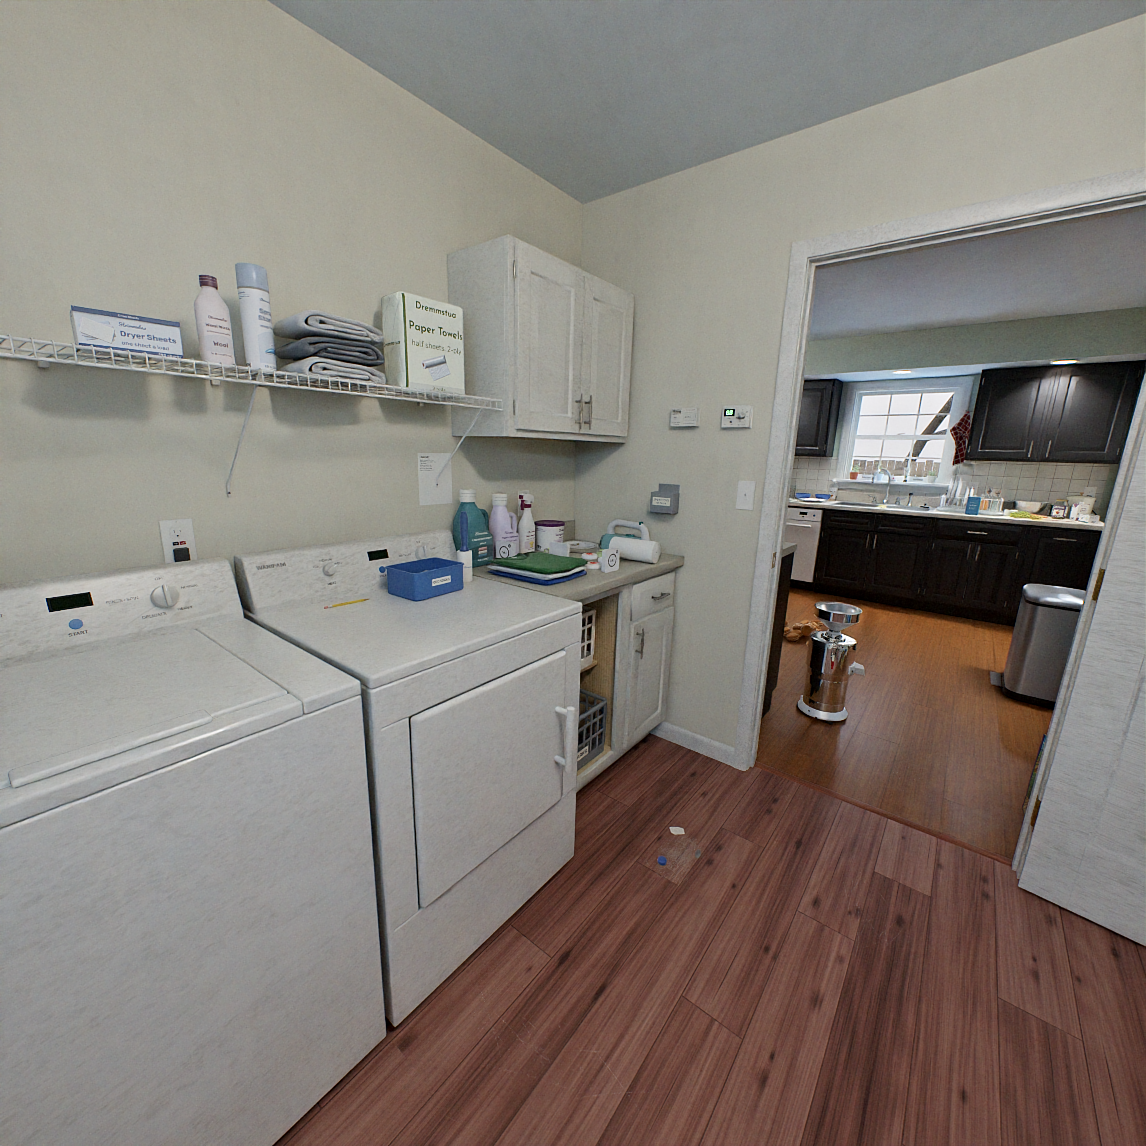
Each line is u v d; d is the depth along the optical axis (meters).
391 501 1.787
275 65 1.318
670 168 1.987
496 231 1.949
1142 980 1.377
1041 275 3.008
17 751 0.713
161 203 1.189
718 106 1.627
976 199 1.494
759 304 1.907
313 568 1.438
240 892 0.854
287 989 0.953
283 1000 0.950
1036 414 4.175
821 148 1.708
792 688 3.066
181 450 1.296
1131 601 1.388
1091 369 3.942
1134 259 2.740
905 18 1.285
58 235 1.072
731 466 2.073
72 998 0.698
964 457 4.656
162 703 0.854
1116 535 1.390
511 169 1.956
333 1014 1.044
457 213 1.804
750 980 1.350
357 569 1.534
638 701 2.180
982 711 2.844
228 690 0.905
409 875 1.145
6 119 0.993
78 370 1.128
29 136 1.019
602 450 2.447
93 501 1.182
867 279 3.153
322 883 0.974
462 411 1.879
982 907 1.590
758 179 1.840
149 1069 0.789
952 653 3.693
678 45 1.389
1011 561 4.201
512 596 1.548
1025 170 1.423
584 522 2.586
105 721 0.795
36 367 1.078
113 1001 0.736
